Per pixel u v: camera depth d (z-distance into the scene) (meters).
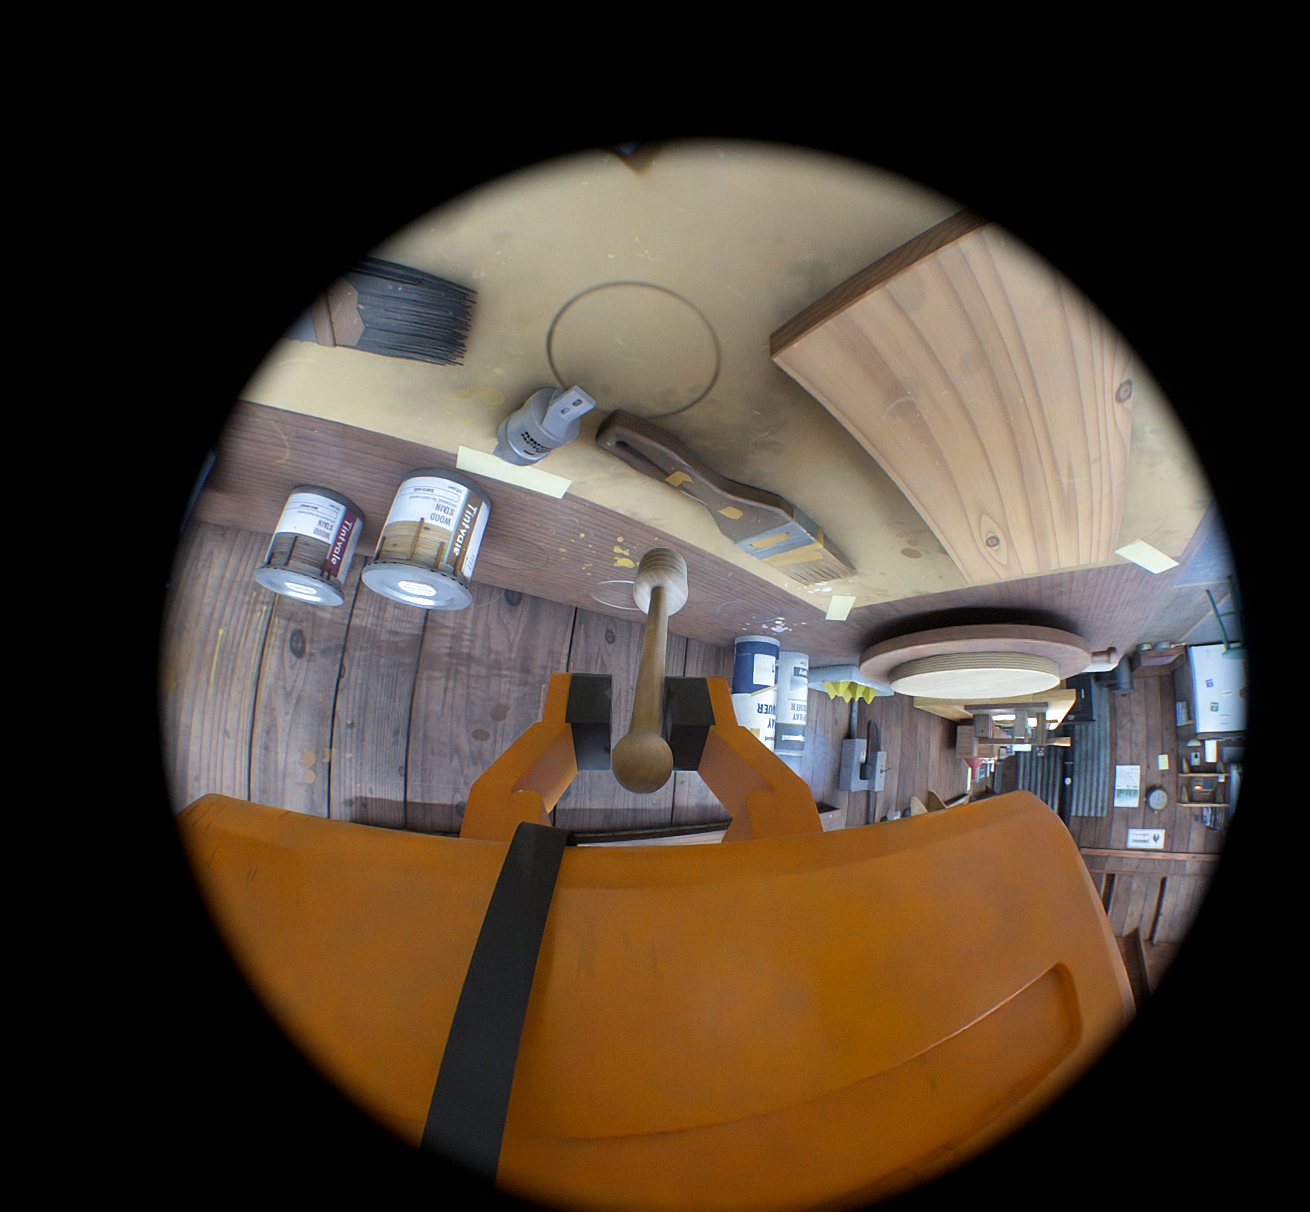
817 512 0.223
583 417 0.152
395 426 0.135
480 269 0.067
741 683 0.527
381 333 0.072
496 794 0.057
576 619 0.472
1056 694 0.849
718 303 0.091
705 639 0.574
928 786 1.391
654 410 0.149
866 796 0.975
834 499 0.206
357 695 0.293
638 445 0.157
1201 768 1.689
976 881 0.050
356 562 0.290
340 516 0.186
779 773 0.072
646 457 0.166
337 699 0.278
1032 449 0.105
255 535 0.206
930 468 0.140
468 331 0.087
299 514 0.159
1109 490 0.105
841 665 0.658
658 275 0.080
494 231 0.055
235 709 0.198
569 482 0.207
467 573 0.211
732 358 0.116
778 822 0.064
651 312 0.095
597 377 0.127
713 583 0.360
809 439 0.159
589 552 0.307
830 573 0.283
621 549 0.300
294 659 0.246
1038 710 0.953
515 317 0.091
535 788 0.068
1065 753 2.709
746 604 0.410
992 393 0.088
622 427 0.147
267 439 0.108
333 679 0.276
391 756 0.315
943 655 0.373
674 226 0.062
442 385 0.117
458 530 0.193
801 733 0.592
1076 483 0.112
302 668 0.252
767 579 0.338
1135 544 0.147
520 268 0.071
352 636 0.291
